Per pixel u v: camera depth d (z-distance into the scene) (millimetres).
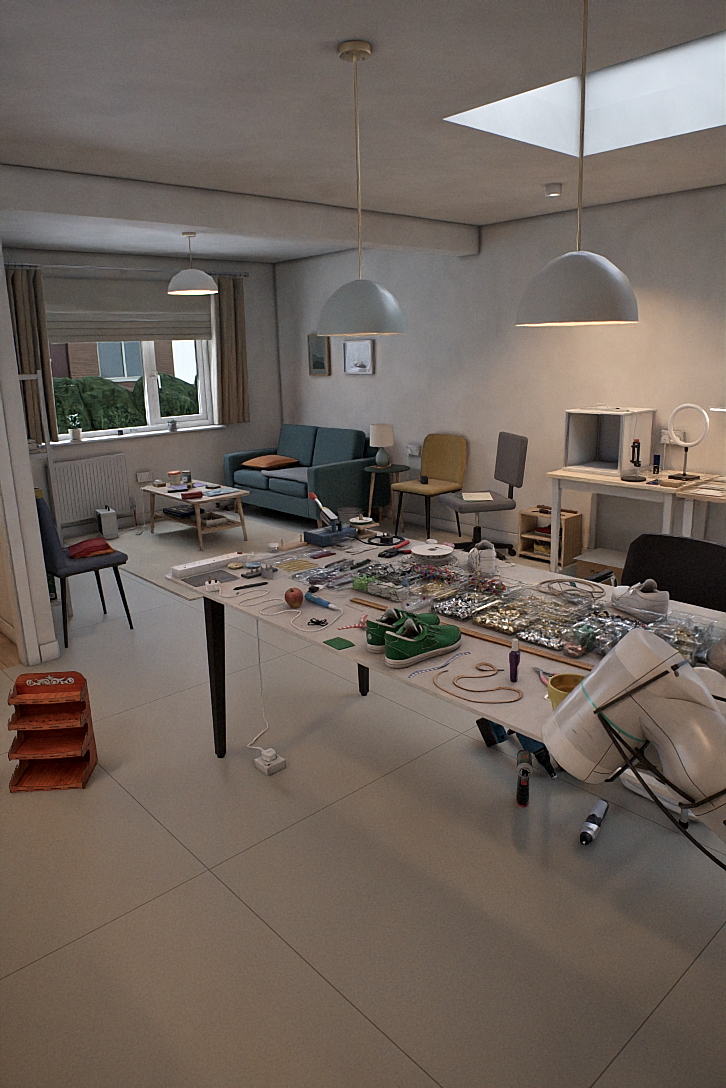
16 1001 1804
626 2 1932
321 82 2481
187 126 2914
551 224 5110
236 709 3305
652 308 4694
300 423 7691
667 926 1987
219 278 6884
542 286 1740
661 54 3182
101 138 3027
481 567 2588
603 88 3405
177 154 3320
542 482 5585
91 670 3757
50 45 2095
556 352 5279
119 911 2104
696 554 2679
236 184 3958
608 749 842
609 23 2062
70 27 1985
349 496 6484
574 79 3441
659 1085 1548
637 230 4666
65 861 2321
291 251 6679
